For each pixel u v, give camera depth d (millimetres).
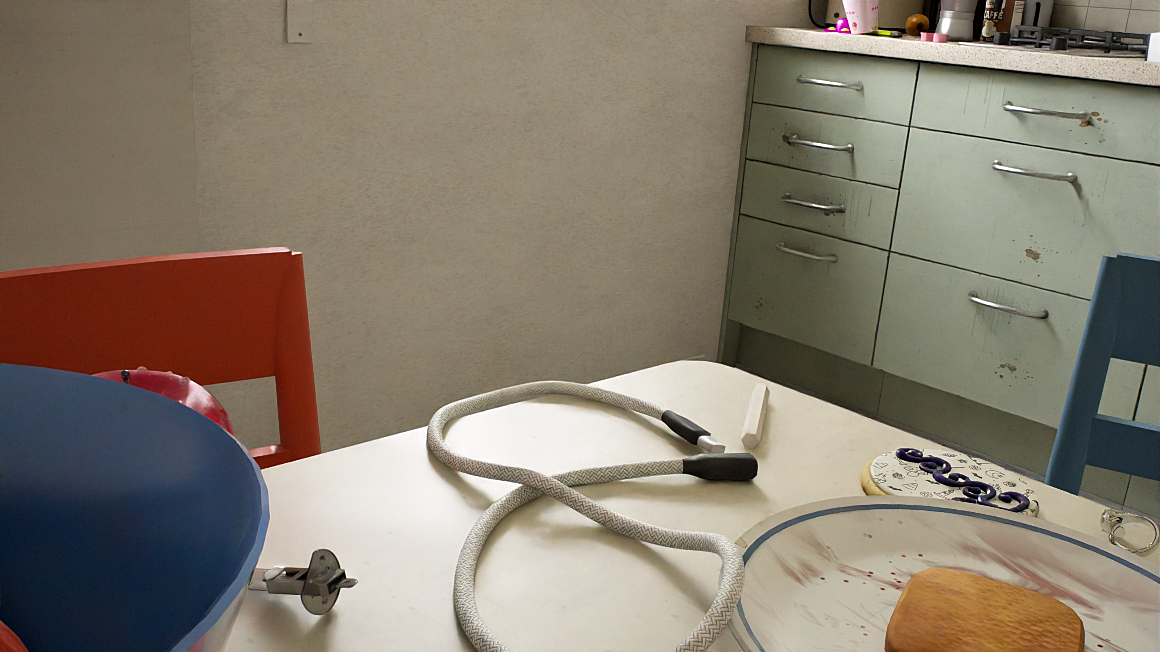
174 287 719
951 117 2379
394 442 566
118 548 341
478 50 2177
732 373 704
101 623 332
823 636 408
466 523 487
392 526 480
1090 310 950
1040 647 392
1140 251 2136
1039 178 2259
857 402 2755
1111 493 2319
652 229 2672
